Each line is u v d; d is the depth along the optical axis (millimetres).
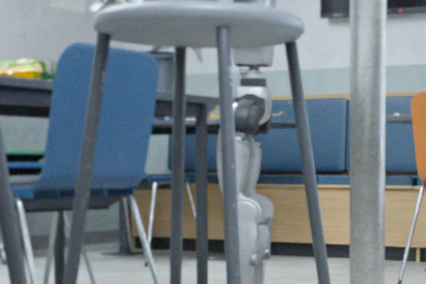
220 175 3591
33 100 3084
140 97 3068
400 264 5731
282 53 6668
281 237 6230
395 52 6322
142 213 6674
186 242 6585
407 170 6247
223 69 1686
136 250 6614
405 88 6306
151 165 7172
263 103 3656
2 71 3184
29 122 6519
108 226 7161
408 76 6293
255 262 3613
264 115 3681
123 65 2979
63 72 2792
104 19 1736
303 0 6579
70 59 2804
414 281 4889
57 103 2799
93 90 1780
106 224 7143
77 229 1784
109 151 3011
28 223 6541
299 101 1904
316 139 6518
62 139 2845
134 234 6711
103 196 3160
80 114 2878
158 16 1678
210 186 6409
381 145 2254
